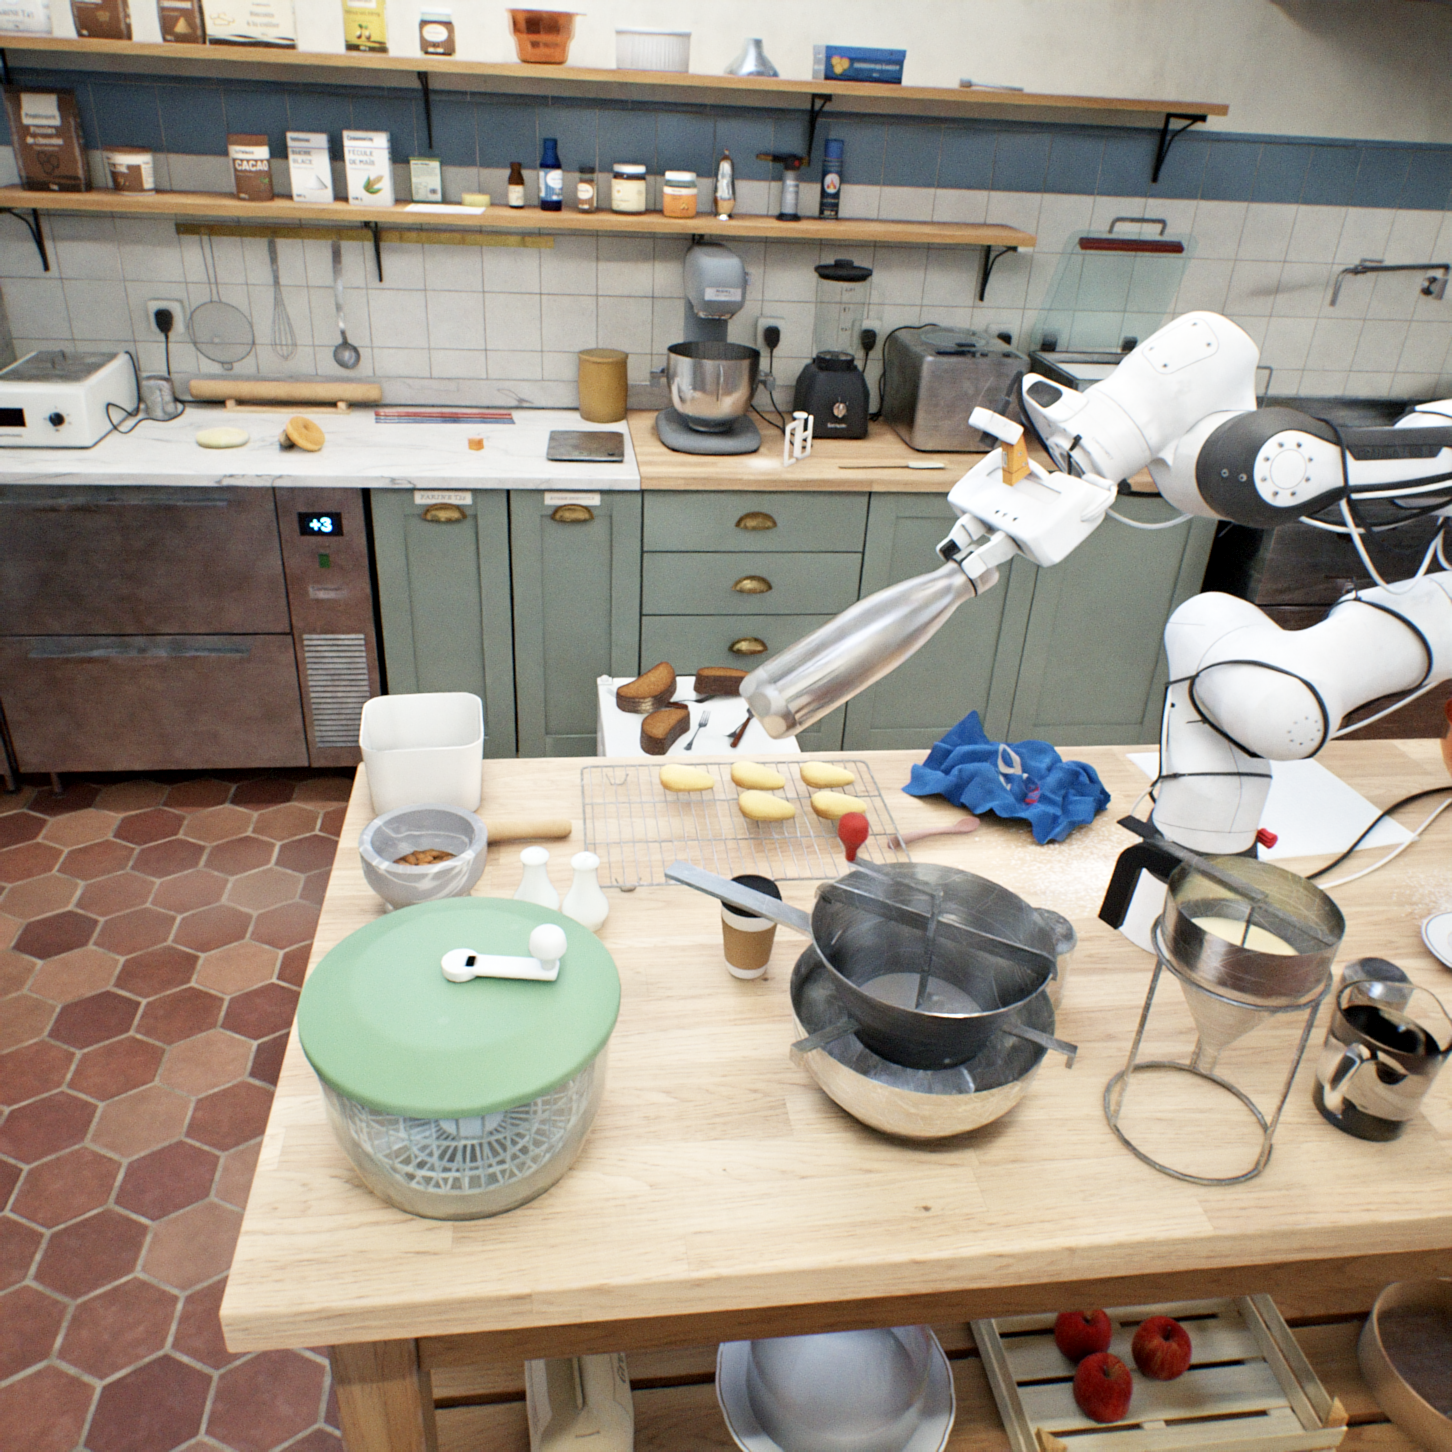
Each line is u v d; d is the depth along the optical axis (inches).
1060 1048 42.57
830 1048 47.62
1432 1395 65.20
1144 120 128.11
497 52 117.38
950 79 123.77
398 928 42.66
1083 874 60.21
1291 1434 59.59
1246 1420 63.53
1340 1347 68.05
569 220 115.94
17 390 109.02
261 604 115.60
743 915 49.81
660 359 133.20
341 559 114.52
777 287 131.17
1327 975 41.40
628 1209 41.35
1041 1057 42.44
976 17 121.38
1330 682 46.40
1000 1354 62.99
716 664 125.37
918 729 132.51
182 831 121.18
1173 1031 50.56
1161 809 53.60
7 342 121.80
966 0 120.54
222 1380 72.03
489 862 58.54
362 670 120.17
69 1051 94.42
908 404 124.96
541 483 112.31
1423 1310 70.39
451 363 130.49
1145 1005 42.85
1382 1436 63.64
